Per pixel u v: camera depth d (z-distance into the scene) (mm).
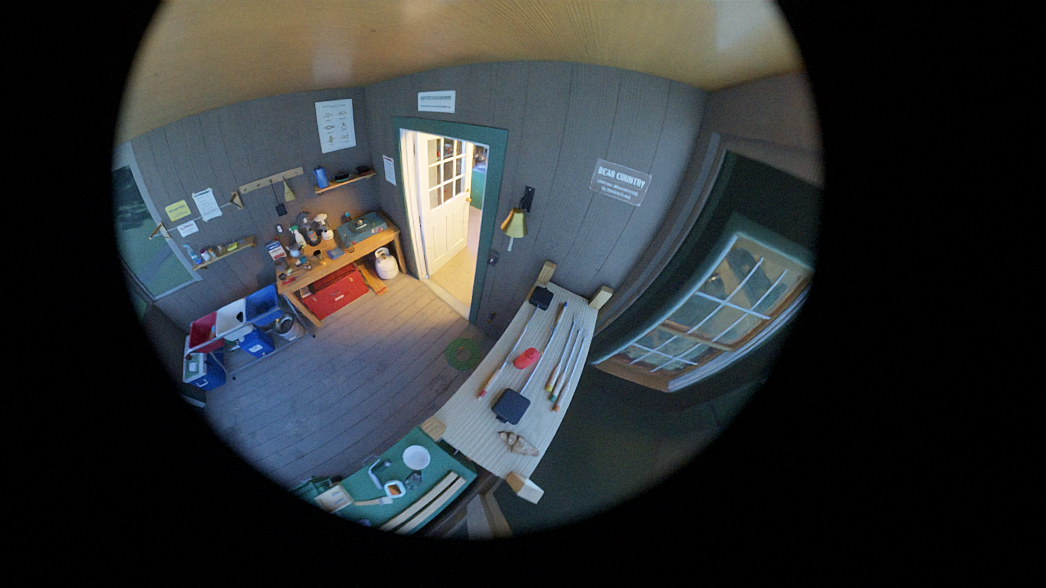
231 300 780
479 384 434
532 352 441
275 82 613
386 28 359
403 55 647
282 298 1352
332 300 1515
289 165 1307
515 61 690
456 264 2578
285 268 1168
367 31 356
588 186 664
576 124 626
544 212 837
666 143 415
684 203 364
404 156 1533
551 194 787
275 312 882
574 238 764
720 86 182
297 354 940
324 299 1429
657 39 192
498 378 454
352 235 1689
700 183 308
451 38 470
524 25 337
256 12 111
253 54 239
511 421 282
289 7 148
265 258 1188
